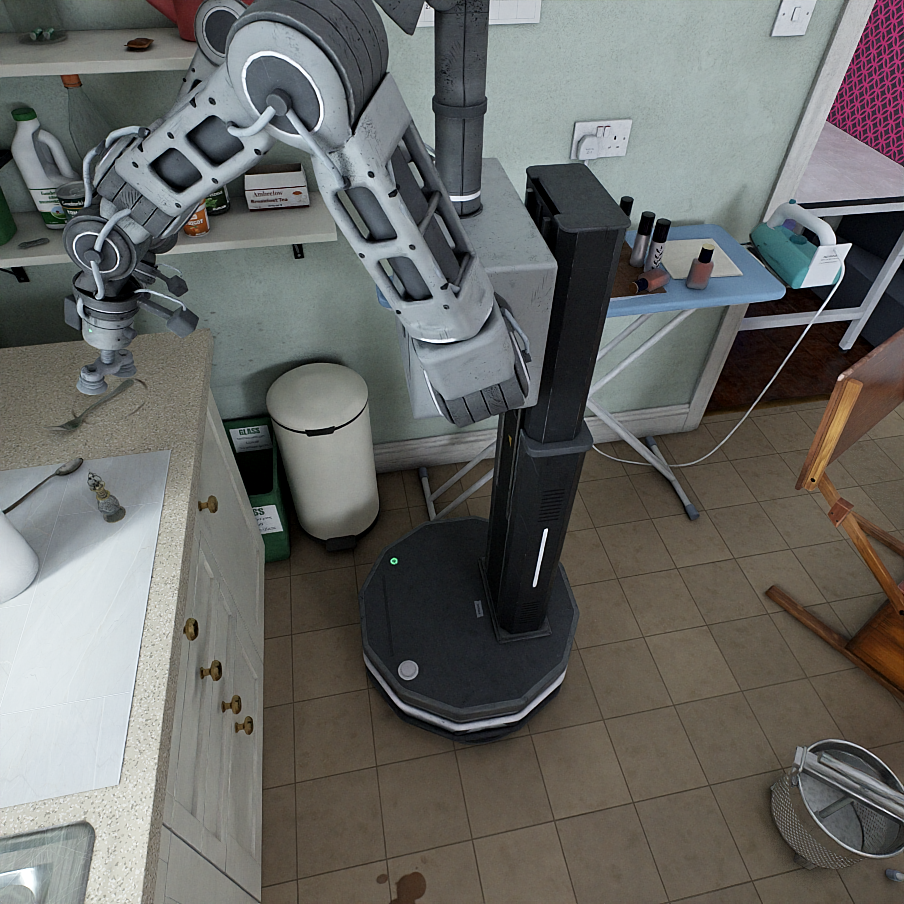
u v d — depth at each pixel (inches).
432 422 83.71
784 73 59.73
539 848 56.40
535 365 32.98
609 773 60.86
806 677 67.89
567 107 58.02
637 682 67.25
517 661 58.14
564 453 41.47
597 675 67.73
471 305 23.52
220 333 67.77
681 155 63.61
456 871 55.09
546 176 34.70
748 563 78.09
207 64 37.19
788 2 55.01
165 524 36.87
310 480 70.31
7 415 43.20
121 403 44.21
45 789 26.88
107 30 47.07
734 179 66.73
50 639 31.68
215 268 62.42
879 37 96.12
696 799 59.36
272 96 16.65
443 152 29.86
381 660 58.03
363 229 62.56
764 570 77.40
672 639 70.79
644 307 56.05
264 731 63.18
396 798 59.08
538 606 56.19
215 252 61.26
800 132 63.53
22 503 37.76
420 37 51.70
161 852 30.58
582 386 38.23
